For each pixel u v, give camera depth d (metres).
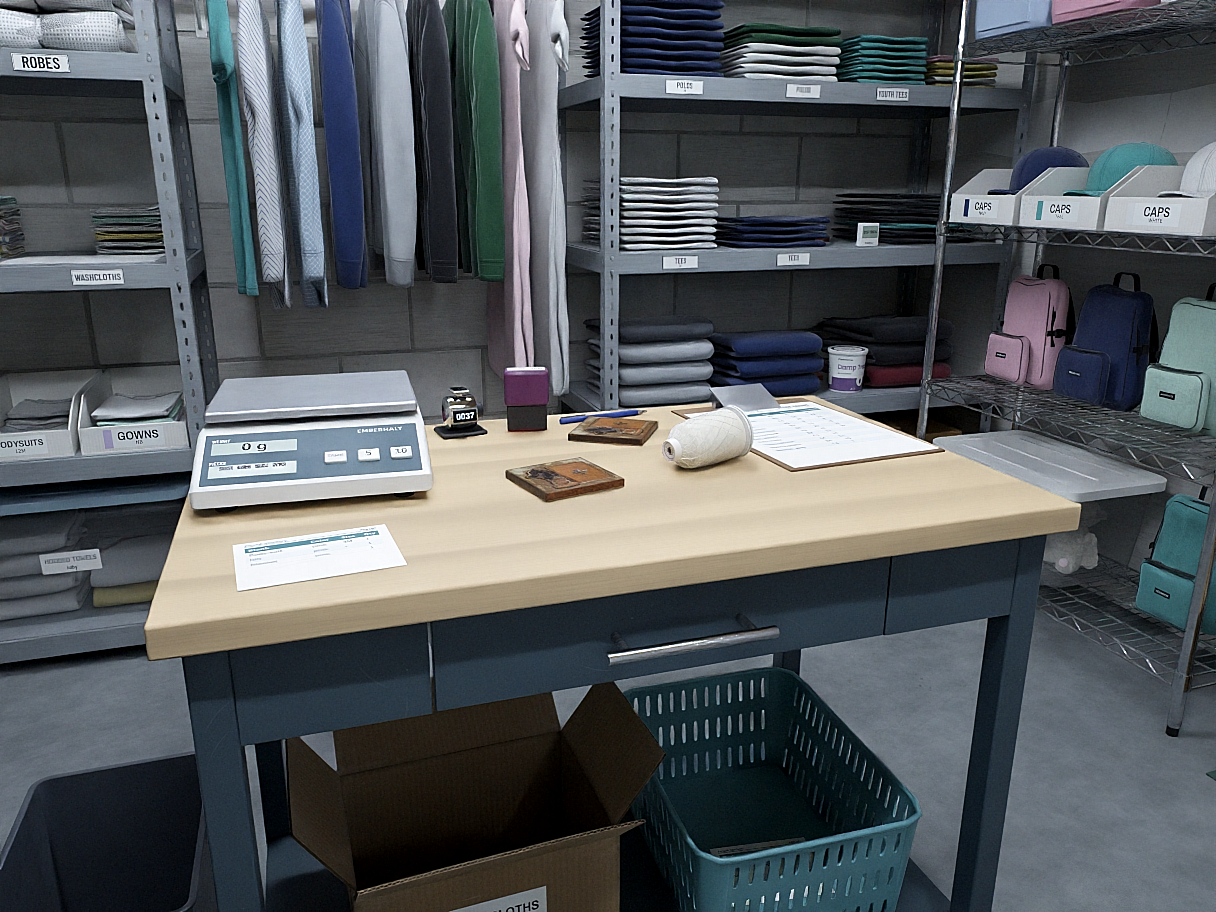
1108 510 2.443
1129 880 1.476
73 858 1.209
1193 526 1.960
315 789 1.060
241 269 2.004
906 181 2.997
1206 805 1.655
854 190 2.942
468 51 2.041
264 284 2.469
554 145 2.149
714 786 1.426
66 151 2.243
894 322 2.651
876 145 2.923
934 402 2.669
